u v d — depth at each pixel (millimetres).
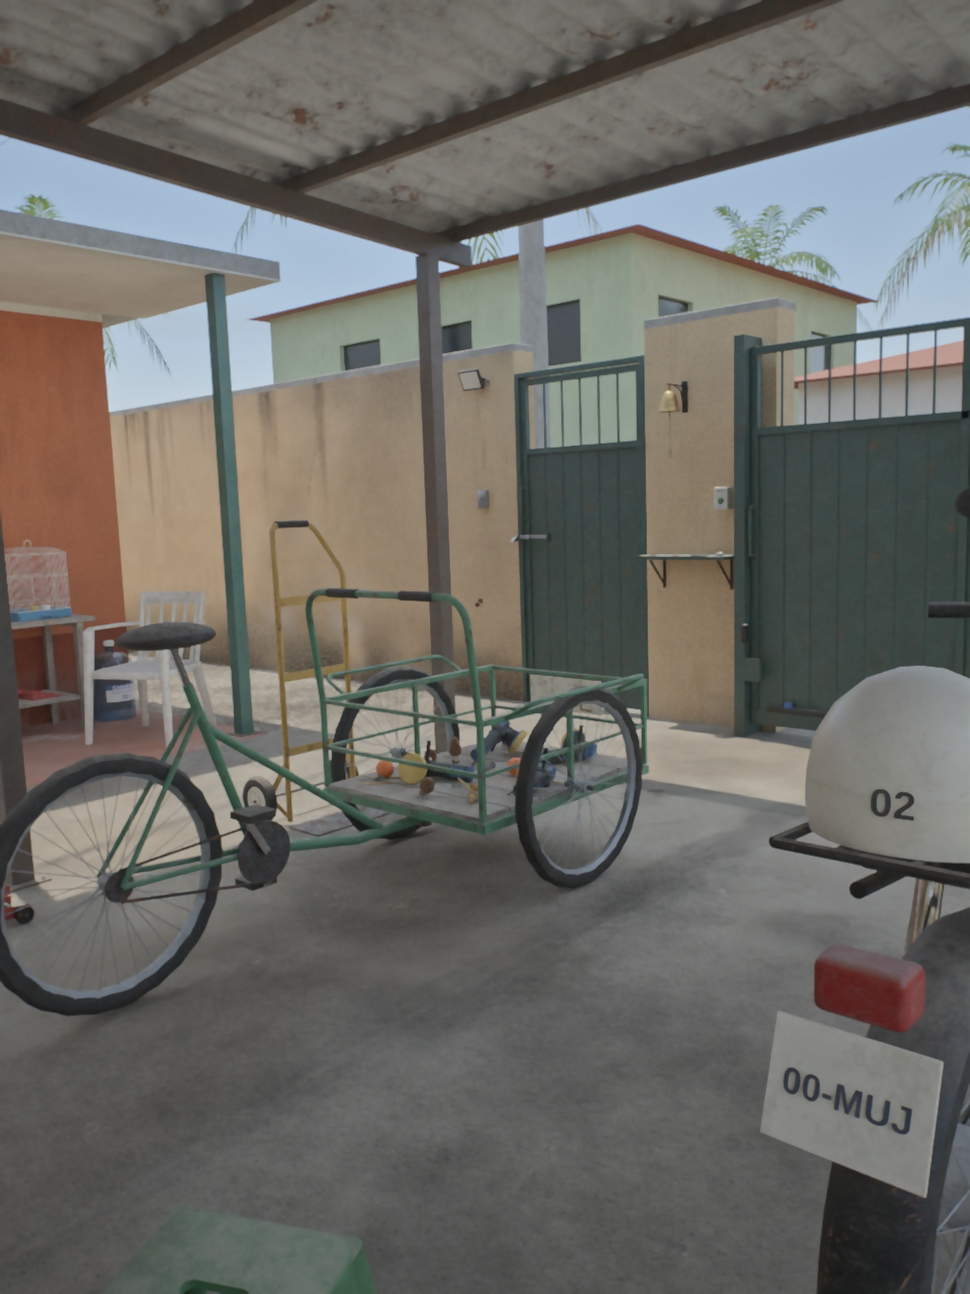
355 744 5674
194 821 2821
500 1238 1787
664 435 5845
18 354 6308
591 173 4322
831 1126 1060
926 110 3571
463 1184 1934
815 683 5305
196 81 3455
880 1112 1033
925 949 1294
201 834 2830
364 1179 1959
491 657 6907
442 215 4924
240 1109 2205
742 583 5428
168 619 9453
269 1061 2395
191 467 8926
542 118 3801
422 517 7173
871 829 1070
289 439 8016
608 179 4403
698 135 3975
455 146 4076
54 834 4210
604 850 3525
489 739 3886
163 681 5722
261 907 3345
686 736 5594
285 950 3006
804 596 5288
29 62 3334
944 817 1037
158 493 9313
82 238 5065
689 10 3047
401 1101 2214
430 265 4899
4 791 3561
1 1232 1846
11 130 3456
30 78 3472
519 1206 1868
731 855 3686
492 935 3063
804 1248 1739
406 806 3371
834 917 3109
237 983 2803
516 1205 1871
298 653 8259
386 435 7310
